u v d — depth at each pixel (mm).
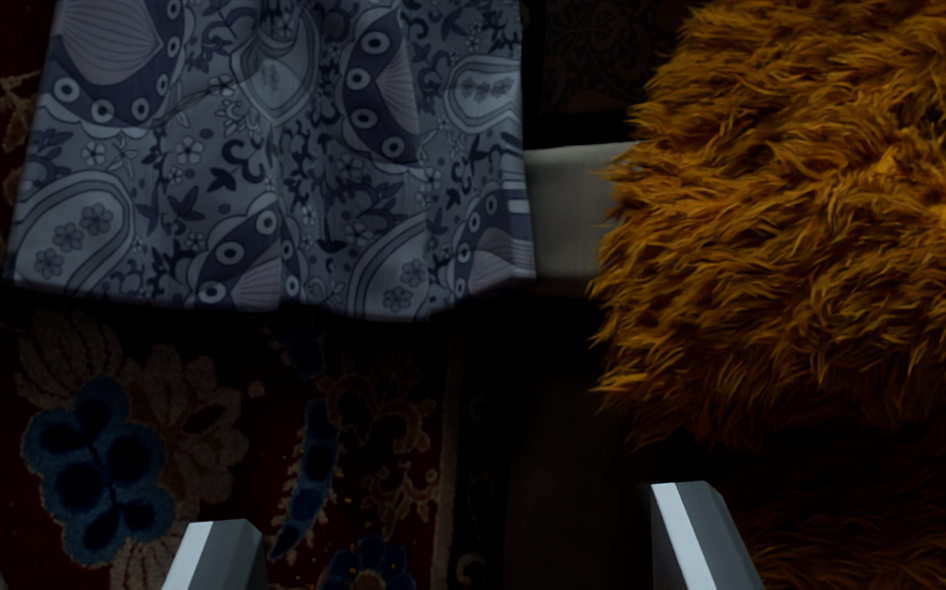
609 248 948
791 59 957
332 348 1126
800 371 838
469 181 1172
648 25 1122
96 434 999
